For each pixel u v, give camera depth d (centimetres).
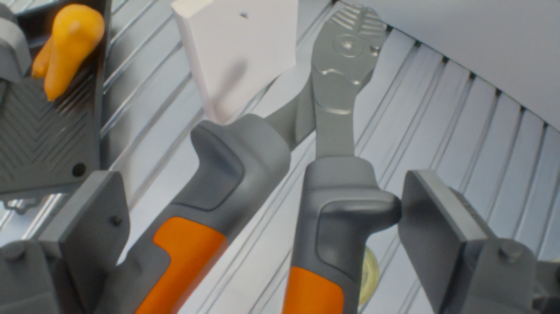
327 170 10.3
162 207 42.7
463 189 44.5
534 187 43.1
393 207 9.8
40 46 51.8
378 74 49.1
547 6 33.5
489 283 5.7
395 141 45.6
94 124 40.5
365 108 47.2
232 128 10.7
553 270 6.4
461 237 7.2
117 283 8.6
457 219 7.8
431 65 49.8
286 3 38.0
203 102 43.0
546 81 41.5
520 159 44.6
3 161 40.9
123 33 52.9
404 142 46.8
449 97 47.9
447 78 49.1
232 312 38.5
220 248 9.6
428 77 49.1
